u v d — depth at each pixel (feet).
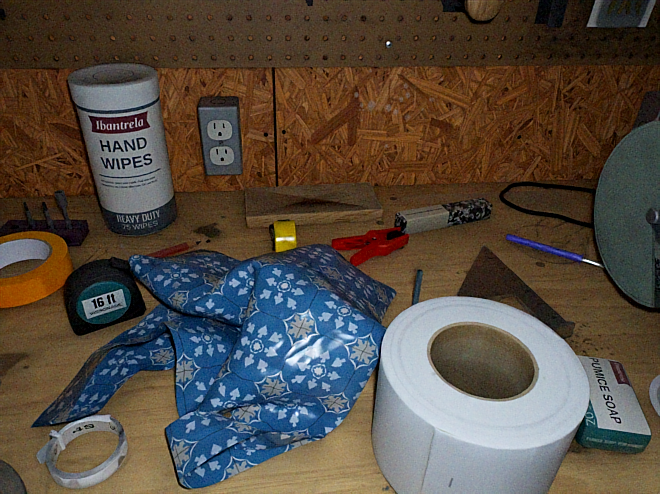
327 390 1.476
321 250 1.923
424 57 2.412
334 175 2.792
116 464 1.397
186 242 2.291
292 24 2.265
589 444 1.470
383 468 1.396
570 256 2.256
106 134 2.074
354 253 2.292
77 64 2.254
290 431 1.510
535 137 2.805
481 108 2.675
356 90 2.546
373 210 2.493
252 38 2.357
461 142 2.770
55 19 2.148
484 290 2.052
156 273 1.810
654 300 1.710
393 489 1.381
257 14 2.226
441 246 2.356
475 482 1.178
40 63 2.235
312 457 1.454
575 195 2.801
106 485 1.370
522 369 1.360
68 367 1.705
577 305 2.034
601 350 1.832
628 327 1.935
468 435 1.120
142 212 2.292
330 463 1.440
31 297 1.949
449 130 2.723
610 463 1.462
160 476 1.395
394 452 1.308
